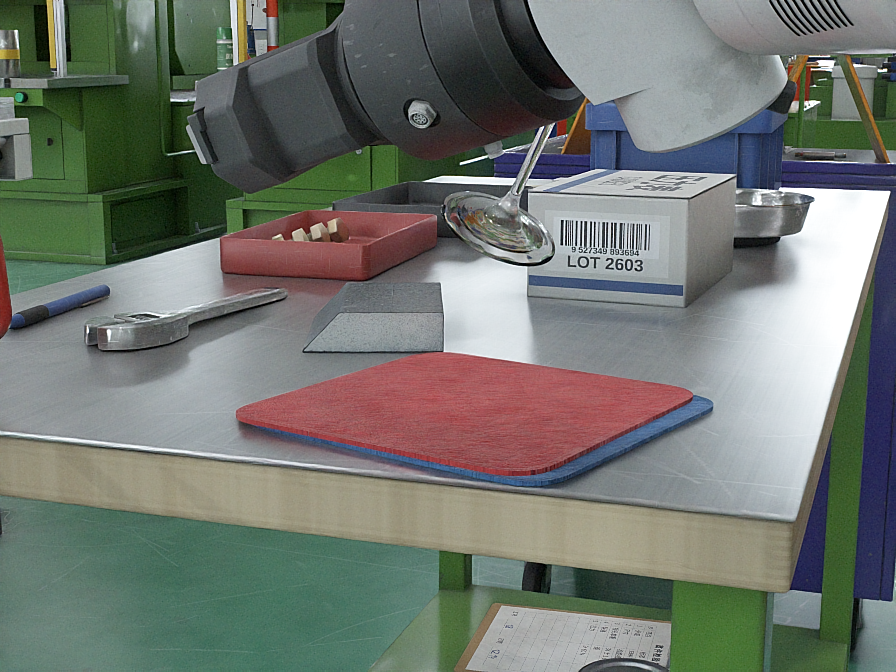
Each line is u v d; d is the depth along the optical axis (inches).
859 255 48.78
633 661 59.57
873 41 15.57
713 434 26.63
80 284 42.71
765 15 16.75
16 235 254.97
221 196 292.11
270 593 101.72
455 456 24.55
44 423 27.30
